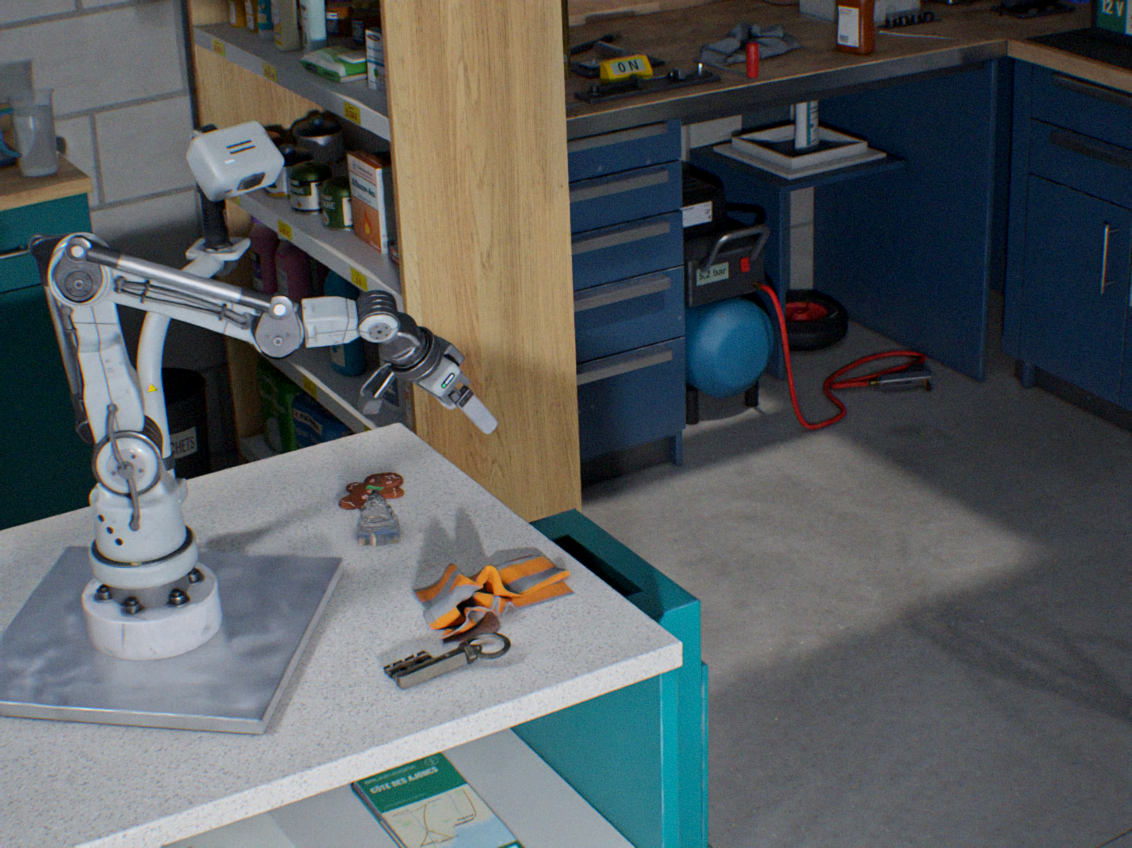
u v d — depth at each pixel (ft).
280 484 7.570
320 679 6.224
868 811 10.337
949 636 11.987
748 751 10.934
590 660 6.273
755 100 13.327
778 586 12.680
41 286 12.047
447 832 6.938
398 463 7.705
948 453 14.421
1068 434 14.638
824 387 15.559
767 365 15.055
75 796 5.641
